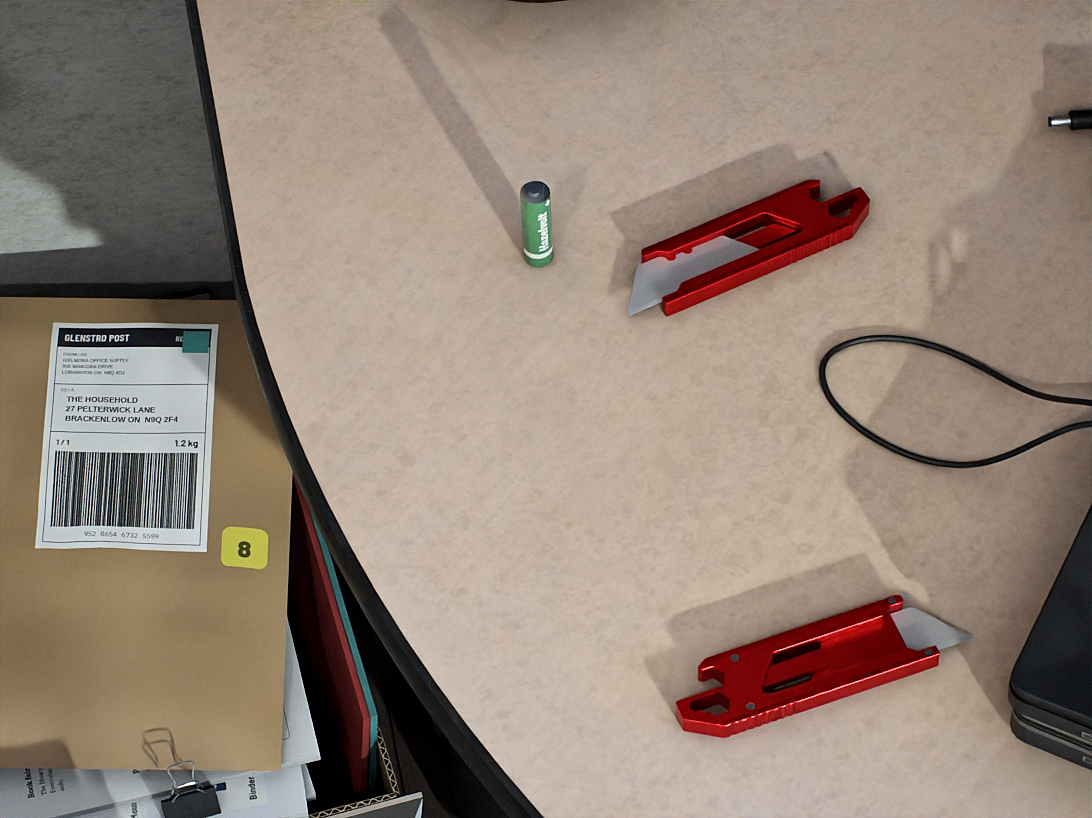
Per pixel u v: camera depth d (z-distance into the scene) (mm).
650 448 1540
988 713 1449
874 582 1492
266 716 1914
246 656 1925
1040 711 1401
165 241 2102
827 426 1544
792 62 1680
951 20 1694
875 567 1497
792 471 1530
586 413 1553
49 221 2065
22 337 2004
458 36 1698
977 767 1434
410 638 1482
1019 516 1511
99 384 1993
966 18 1694
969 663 1465
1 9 1909
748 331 1579
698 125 1657
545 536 1512
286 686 1943
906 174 1634
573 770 1439
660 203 1628
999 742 1441
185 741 1903
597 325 1584
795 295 1591
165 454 1973
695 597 1490
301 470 1540
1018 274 1594
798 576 1495
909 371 1562
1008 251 1603
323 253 1615
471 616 1488
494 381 1566
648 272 1594
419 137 1658
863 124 1654
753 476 1529
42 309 2022
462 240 1617
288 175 1646
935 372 1561
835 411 1549
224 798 1904
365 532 1517
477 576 1500
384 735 2321
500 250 1613
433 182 1640
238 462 1974
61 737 1904
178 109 2006
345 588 2395
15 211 2051
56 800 1901
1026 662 1406
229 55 1695
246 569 1948
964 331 1575
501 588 1496
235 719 1907
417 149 1653
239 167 1650
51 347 2003
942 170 1635
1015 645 1470
